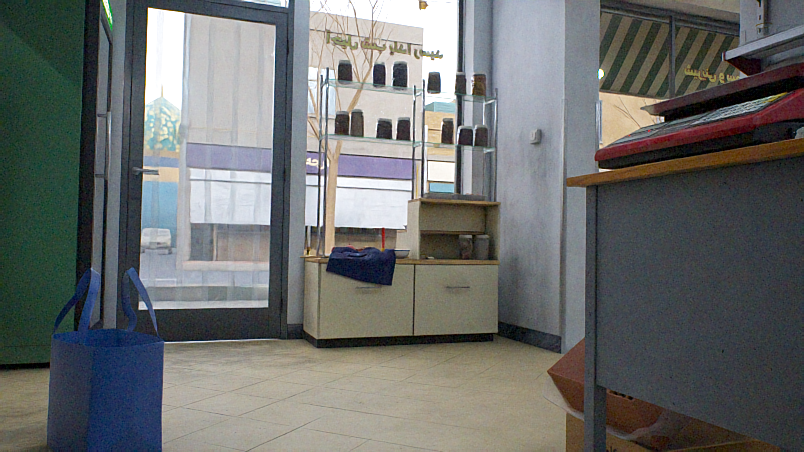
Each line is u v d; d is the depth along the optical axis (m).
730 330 0.851
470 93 4.414
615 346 1.074
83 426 1.608
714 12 5.274
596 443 1.119
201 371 2.860
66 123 2.905
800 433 0.752
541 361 3.273
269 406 2.261
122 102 3.582
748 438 1.477
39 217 2.857
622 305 1.060
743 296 0.833
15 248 2.820
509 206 4.138
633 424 1.406
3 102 2.817
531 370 3.024
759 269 0.811
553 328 3.613
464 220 4.052
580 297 3.583
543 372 2.980
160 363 1.723
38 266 2.851
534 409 2.286
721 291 0.867
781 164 0.785
